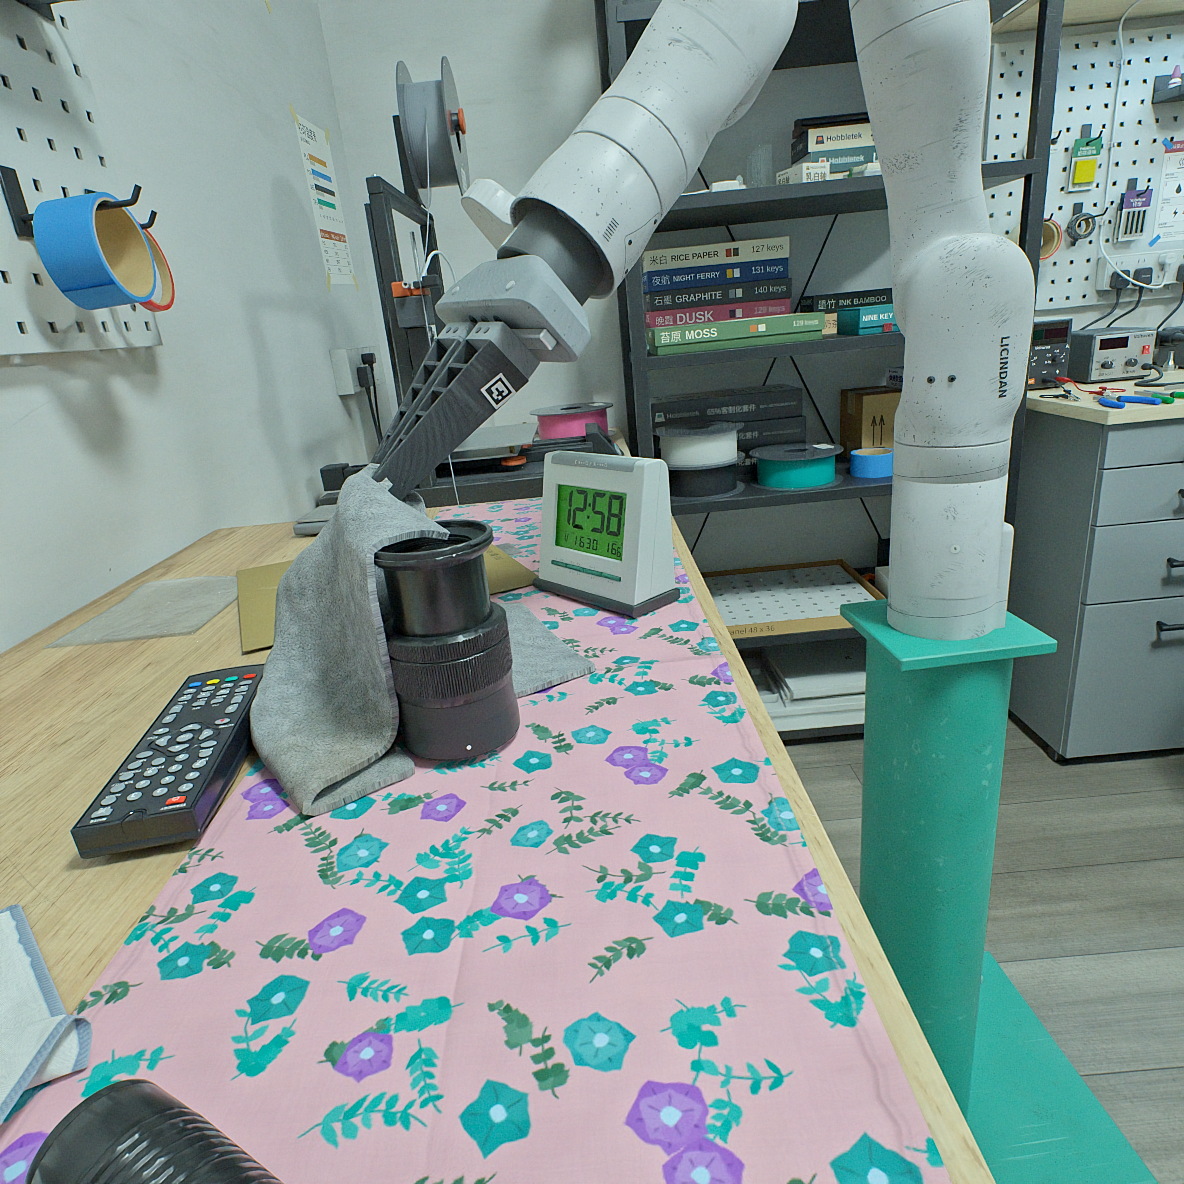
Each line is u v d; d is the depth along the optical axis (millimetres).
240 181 1157
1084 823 1468
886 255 1820
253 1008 248
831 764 1732
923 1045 215
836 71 1691
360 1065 225
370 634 364
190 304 972
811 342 1492
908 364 613
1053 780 1601
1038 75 1357
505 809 337
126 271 701
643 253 1708
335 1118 210
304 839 331
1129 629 1519
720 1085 209
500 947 263
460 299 432
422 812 341
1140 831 1432
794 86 1700
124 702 486
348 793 354
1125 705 1577
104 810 329
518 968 253
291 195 1366
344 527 369
